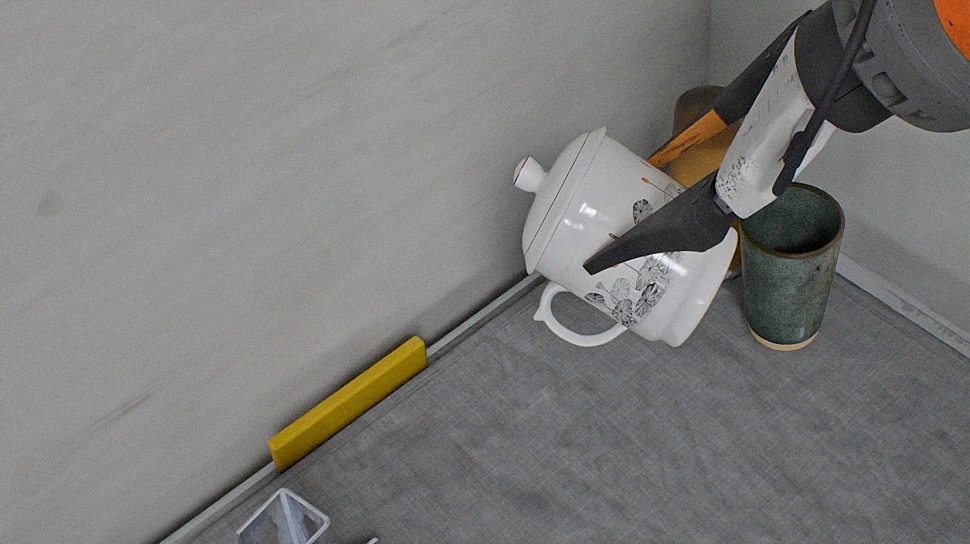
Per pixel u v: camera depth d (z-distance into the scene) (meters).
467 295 1.044
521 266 1.077
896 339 0.909
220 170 0.807
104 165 0.746
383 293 0.970
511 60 0.950
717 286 0.677
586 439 0.871
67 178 0.733
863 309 0.933
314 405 0.974
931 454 0.834
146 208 0.781
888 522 0.800
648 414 0.881
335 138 0.863
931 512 0.802
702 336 0.929
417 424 0.895
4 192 0.709
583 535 0.815
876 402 0.870
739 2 1.063
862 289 0.950
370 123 0.879
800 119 0.535
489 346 0.943
